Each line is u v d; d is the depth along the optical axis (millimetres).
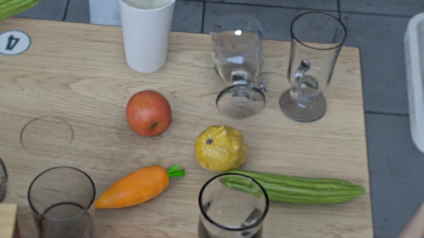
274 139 1186
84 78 1253
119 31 1325
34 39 1305
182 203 1105
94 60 1279
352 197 1097
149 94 1146
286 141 1185
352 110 1230
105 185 1120
